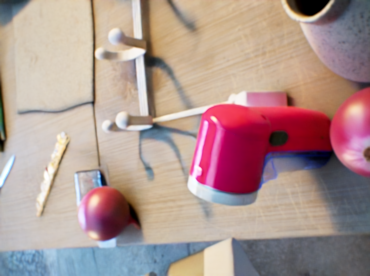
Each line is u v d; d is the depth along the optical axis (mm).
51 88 1056
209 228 747
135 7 835
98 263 2535
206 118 524
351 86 578
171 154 802
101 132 940
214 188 523
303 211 629
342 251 1563
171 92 797
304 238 1660
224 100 718
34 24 1100
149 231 848
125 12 876
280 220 655
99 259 2528
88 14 948
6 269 3314
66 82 1012
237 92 700
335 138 508
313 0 589
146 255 2258
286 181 646
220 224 731
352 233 584
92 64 945
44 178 1102
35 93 1107
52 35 1047
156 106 825
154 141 831
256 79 675
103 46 926
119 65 893
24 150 1165
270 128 528
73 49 991
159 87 818
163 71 809
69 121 1020
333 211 599
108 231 842
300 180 631
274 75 654
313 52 612
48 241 1098
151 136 836
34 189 1136
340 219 593
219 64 722
